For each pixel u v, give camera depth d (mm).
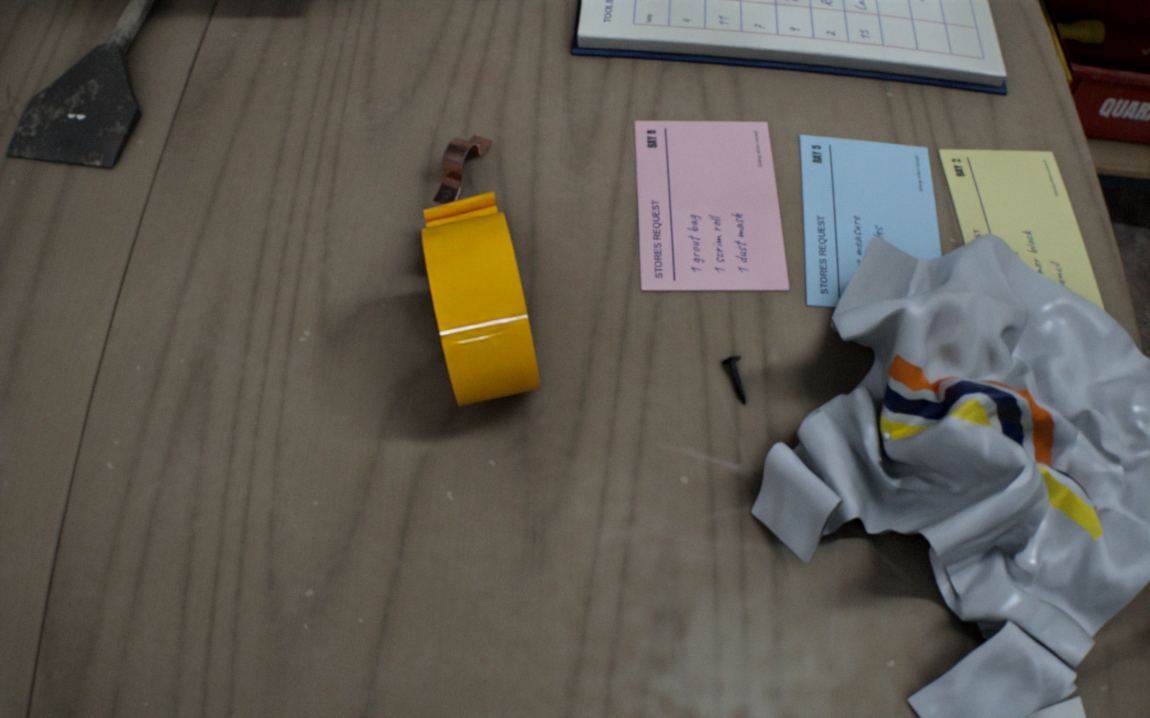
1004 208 572
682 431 513
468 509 497
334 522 495
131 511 500
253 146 613
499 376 468
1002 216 570
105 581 481
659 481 501
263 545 490
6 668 458
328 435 518
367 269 565
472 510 497
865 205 575
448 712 450
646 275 556
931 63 610
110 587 480
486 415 521
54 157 615
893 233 565
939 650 454
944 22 628
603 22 630
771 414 516
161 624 471
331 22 663
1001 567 450
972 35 622
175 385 534
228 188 597
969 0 639
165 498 503
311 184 596
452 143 577
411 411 523
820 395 520
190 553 489
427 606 474
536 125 611
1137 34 1596
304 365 538
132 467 512
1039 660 411
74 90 631
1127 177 1475
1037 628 422
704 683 453
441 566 484
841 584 472
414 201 586
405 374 533
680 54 632
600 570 480
